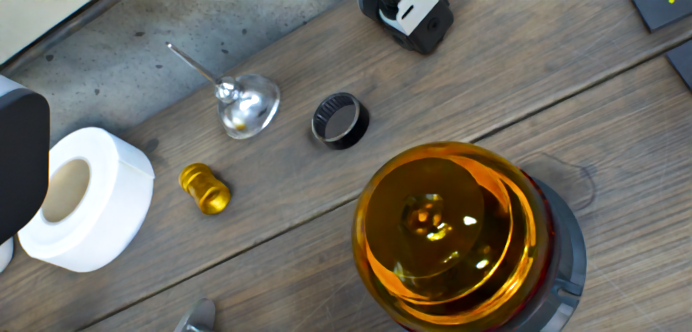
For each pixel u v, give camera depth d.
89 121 0.783
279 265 0.589
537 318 0.424
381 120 0.598
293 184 0.622
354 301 0.533
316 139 0.631
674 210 0.435
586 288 0.444
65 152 0.753
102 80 0.733
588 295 0.441
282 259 0.590
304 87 0.670
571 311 0.439
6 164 0.080
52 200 0.749
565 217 0.463
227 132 0.693
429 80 0.589
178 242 0.671
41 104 0.081
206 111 0.737
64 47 0.685
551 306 0.429
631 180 0.458
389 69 0.620
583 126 0.494
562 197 0.479
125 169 0.699
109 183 0.683
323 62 0.671
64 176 0.755
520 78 0.540
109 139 0.717
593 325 0.431
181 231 0.675
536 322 0.427
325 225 0.581
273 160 0.649
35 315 0.742
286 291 0.573
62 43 0.680
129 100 0.766
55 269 0.759
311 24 0.706
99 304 0.693
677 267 0.420
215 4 0.674
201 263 0.641
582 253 0.450
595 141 0.484
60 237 0.687
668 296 0.415
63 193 0.761
